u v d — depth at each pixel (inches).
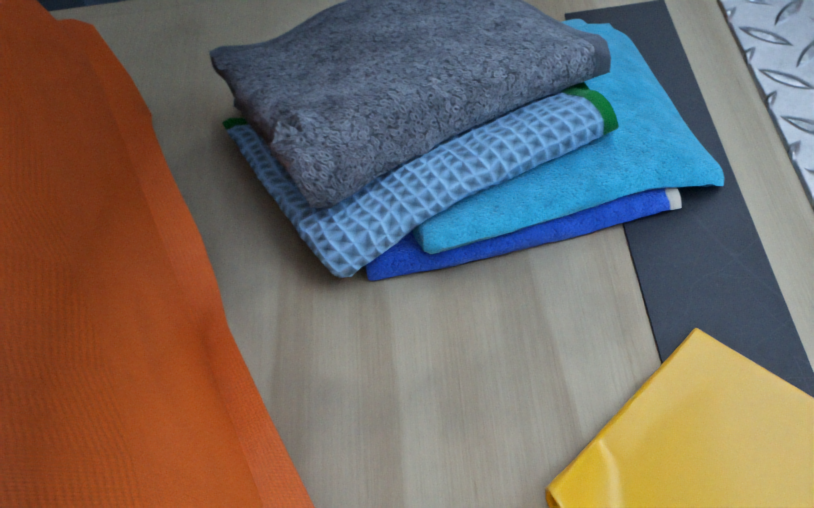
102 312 6.42
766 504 8.93
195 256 8.79
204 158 12.64
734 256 11.06
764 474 9.13
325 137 10.24
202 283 8.41
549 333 10.54
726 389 9.76
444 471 9.51
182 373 7.08
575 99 11.04
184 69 13.89
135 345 6.61
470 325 10.66
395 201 10.50
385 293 11.01
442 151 10.83
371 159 10.41
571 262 11.19
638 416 9.58
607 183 11.06
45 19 9.84
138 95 10.83
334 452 9.70
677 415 9.60
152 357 6.76
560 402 9.96
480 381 10.17
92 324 6.19
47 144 7.45
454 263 11.11
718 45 13.68
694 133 12.44
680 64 13.37
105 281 6.77
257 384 10.28
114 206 8.03
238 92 11.39
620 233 11.44
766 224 11.43
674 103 12.84
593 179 11.09
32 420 5.24
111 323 6.45
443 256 11.00
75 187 7.47
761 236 11.31
